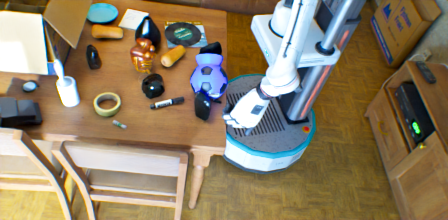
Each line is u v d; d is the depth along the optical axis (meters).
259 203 1.971
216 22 1.739
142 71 1.450
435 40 2.527
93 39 1.536
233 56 2.705
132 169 1.197
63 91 1.229
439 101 1.901
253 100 1.092
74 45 1.281
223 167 2.081
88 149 1.076
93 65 1.386
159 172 1.205
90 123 1.264
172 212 1.865
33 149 1.141
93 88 1.366
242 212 1.923
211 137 1.304
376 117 2.322
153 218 1.830
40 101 1.291
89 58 1.369
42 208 1.778
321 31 1.578
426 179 1.796
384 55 2.962
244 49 2.776
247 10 3.047
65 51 1.408
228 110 1.204
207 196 1.951
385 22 2.997
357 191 2.115
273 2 2.927
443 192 1.672
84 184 1.345
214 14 1.778
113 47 1.523
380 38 3.051
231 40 2.821
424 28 2.570
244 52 2.753
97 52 1.367
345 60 2.877
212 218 1.877
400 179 2.014
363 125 2.458
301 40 1.009
